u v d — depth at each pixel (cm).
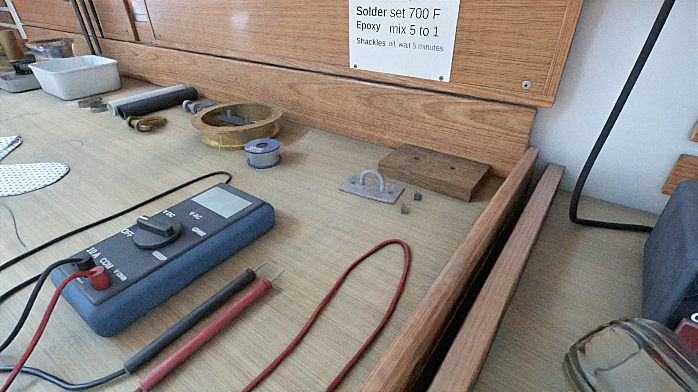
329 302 27.7
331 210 38.6
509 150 41.8
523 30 35.9
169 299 28.2
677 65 31.4
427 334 20.6
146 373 23.0
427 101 45.3
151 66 82.6
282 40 55.6
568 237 34.0
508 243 28.8
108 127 61.4
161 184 44.0
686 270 20.7
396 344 19.5
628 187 37.6
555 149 40.3
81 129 60.8
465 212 37.8
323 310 27.1
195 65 72.0
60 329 26.0
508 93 39.2
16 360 23.9
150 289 26.2
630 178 37.2
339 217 37.4
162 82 82.9
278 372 22.9
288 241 34.2
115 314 24.5
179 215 32.5
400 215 37.5
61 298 28.5
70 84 73.9
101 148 53.8
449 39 40.4
